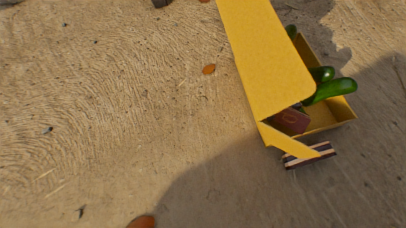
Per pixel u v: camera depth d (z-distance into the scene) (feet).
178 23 2.227
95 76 1.842
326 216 1.286
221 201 1.318
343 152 1.487
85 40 2.066
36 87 1.778
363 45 2.041
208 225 1.256
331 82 1.412
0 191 1.392
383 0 2.385
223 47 2.044
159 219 1.276
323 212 1.295
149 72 1.871
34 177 1.423
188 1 2.427
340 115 1.543
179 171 1.413
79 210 1.299
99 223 1.280
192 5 2.390
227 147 1.499
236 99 1.719
